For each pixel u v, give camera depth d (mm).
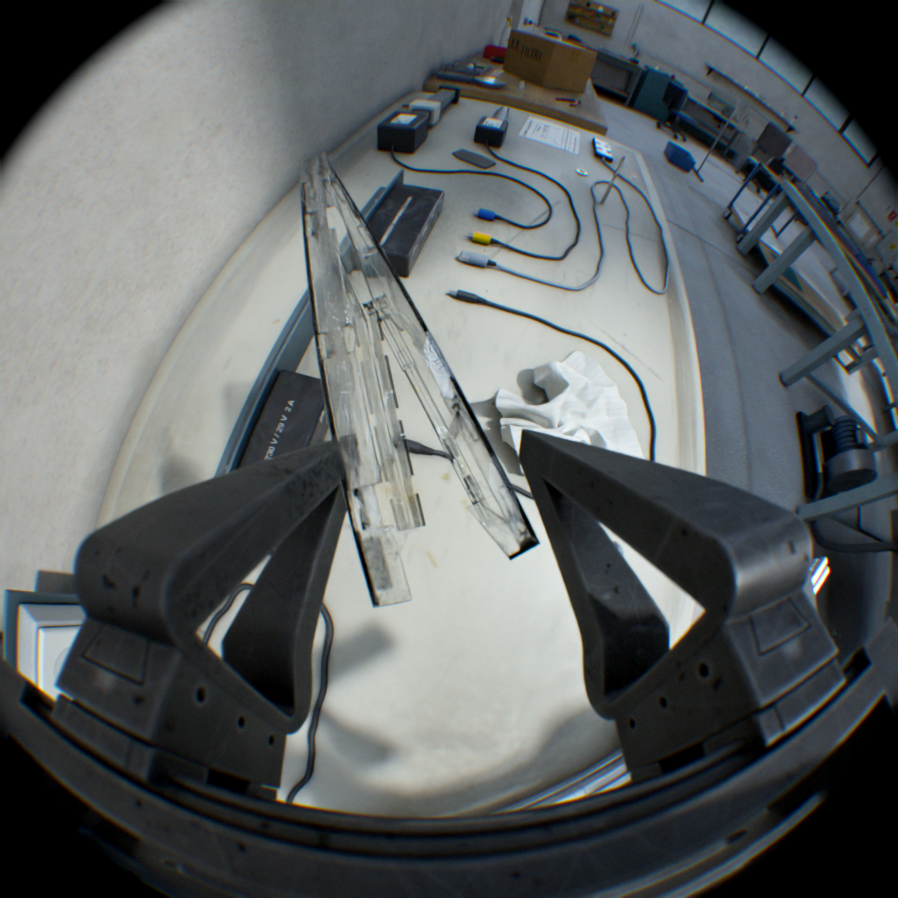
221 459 322
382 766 247
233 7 117
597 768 246
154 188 224
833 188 2489
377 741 256
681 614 317
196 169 265
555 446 80
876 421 1826
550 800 224
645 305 452
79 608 204
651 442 377
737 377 1551
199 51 141
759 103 2175
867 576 1251
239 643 58
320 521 80
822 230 1051
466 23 698
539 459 90
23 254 110
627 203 556
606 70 3136
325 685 266
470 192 497
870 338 904
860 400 1839
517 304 420
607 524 59
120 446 314
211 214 334
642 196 582
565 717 276
